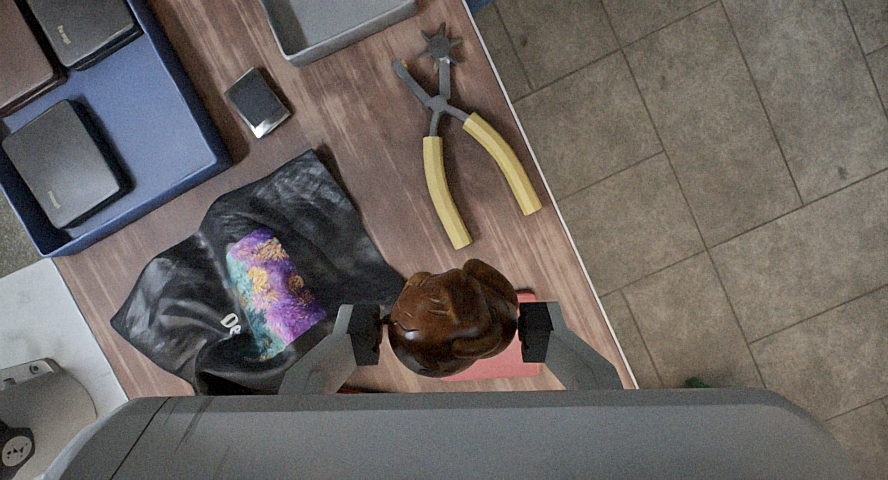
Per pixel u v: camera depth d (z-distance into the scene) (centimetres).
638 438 10.6
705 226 115.6
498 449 10.4
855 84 110.4
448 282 15.2
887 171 112.1
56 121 45.2
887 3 108.2
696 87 112.2
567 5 111.7
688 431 10.7
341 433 10.8
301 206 45.7
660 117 113.3
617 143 114.5
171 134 46.6
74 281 49.2
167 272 45.5
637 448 10.4
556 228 46.1
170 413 11.3
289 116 46.2
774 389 119.1
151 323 46.1
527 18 112.4
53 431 62.1
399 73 43.7
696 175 114.4
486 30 113.1
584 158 115.3
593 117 114.1
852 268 114.9
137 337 46.7
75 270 49.0
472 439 10.6
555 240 46.2
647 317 118.7
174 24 45.8
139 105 46.4
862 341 116.7
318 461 10.2
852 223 113.8
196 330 47.6
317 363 13.6
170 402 11.7
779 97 111.5
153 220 48.0
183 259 46.4
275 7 44.7
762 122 112.3
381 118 45.8
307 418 11.1
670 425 10.8
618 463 10.1
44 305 66.6
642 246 116.9
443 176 44.6
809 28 109.5
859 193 113.0
